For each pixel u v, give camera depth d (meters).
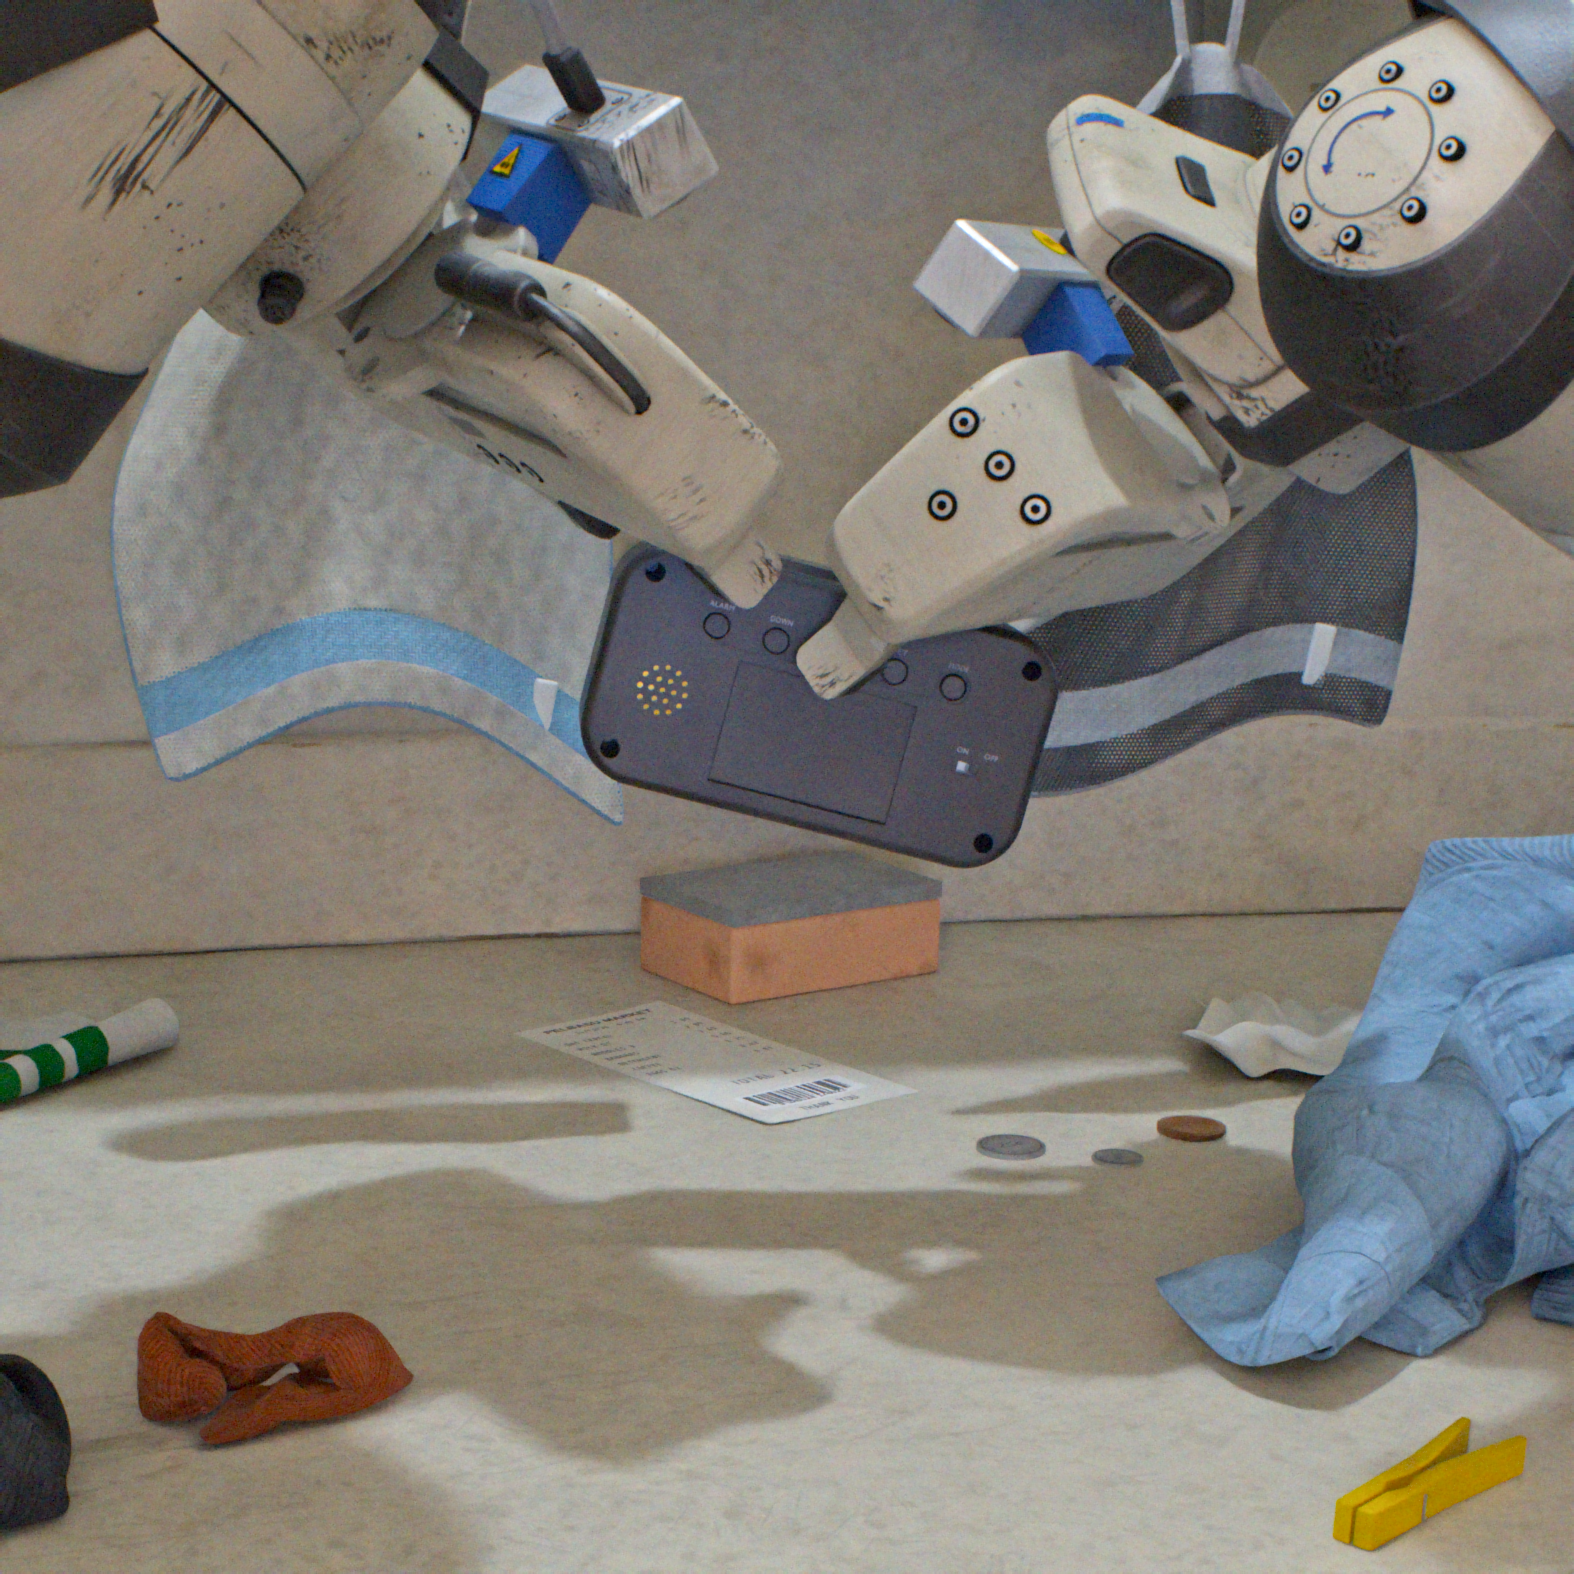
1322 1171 0.906
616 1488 0.786
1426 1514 0.768
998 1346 0.880
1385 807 1.371
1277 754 1.352
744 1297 0.916
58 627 1.252
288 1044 1.165
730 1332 0.889
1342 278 0.649
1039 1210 0.992
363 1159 1.035
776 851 1.325
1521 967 0.983
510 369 0.728
